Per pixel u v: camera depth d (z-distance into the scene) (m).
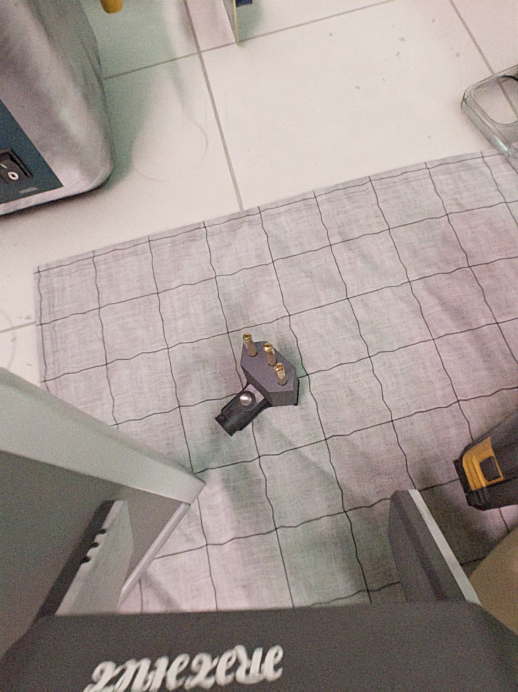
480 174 0.333
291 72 0.384
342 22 0.397
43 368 0.317
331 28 0.396
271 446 0.285
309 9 0.406
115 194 0.361
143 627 0.102
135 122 0.383
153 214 0.351
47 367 0.317
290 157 0.356
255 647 0.097
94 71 0.355
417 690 0.088
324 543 0.264
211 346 0.310
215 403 0.297
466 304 0.302
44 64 0.265
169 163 0.366
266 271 0.325
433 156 0.343
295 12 0.407
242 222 0.340
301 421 0.288
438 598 0.122
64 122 0.295
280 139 0.362
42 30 0.258
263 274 0.324
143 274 0.334
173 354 0.311
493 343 0.292
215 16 0.415
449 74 0.367
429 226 0.323
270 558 0.264
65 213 0.360
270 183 0.350
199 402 0.298
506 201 0.324
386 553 0.259
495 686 0.088
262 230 0.336
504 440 0.192
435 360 0.292
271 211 0.340
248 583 0.261
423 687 0.089
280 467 0.280
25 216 0.363
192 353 0.310
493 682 0.089
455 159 0.339
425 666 0.092
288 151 0.358
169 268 0.333
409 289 0.309
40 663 0.095
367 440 0.280
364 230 0.328
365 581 0.256
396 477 0.272
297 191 0.345
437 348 0.294
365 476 0.273
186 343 0.313
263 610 0.105
